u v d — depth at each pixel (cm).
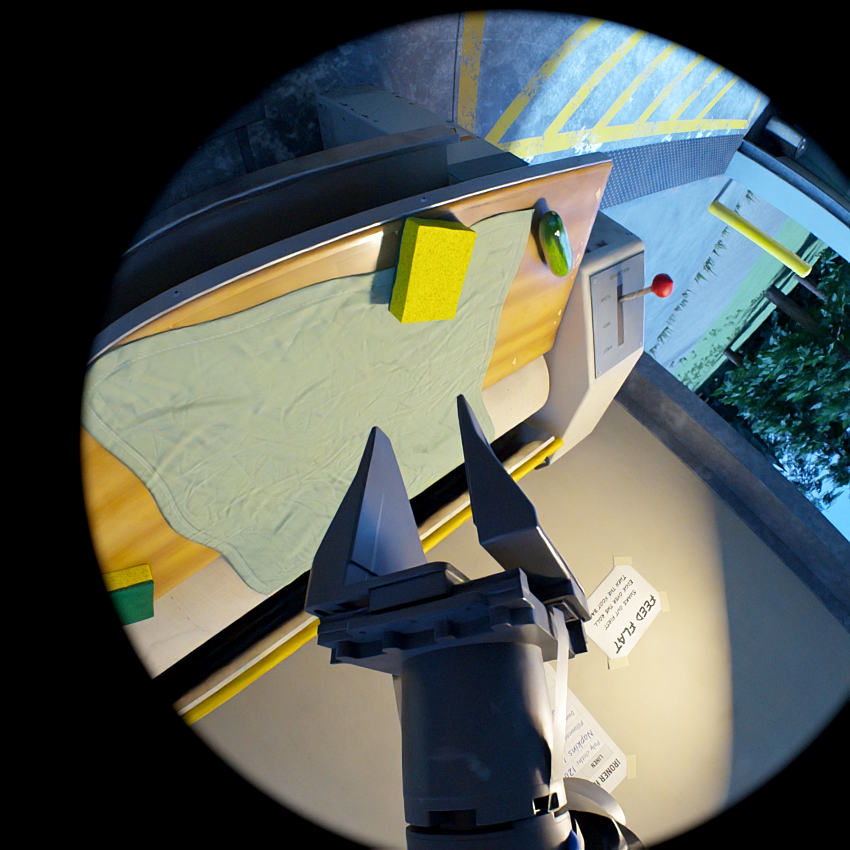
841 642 81.9
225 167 77.7
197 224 39.1
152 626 35.9
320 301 26.7
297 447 36.7
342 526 14.7
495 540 12.1
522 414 64.5
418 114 70.8
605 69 128.6
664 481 98.6
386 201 54.5
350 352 32.7
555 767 11.0
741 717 71.7
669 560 87.9
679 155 212.3
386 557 15.7
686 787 63.8
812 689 75.5
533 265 42.0
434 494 69.5
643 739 68.2
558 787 10.8
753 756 67.4
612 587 82.9
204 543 36.2
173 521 30.9
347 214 51.8
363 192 51.2
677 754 67.2
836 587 85.9
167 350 20.8
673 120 181.4
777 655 79.2
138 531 28.4
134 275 36.7
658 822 59.9
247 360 25.9
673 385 102.2
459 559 81.7
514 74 109.5
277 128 79.5
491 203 31.0
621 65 131.1
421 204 27.3
